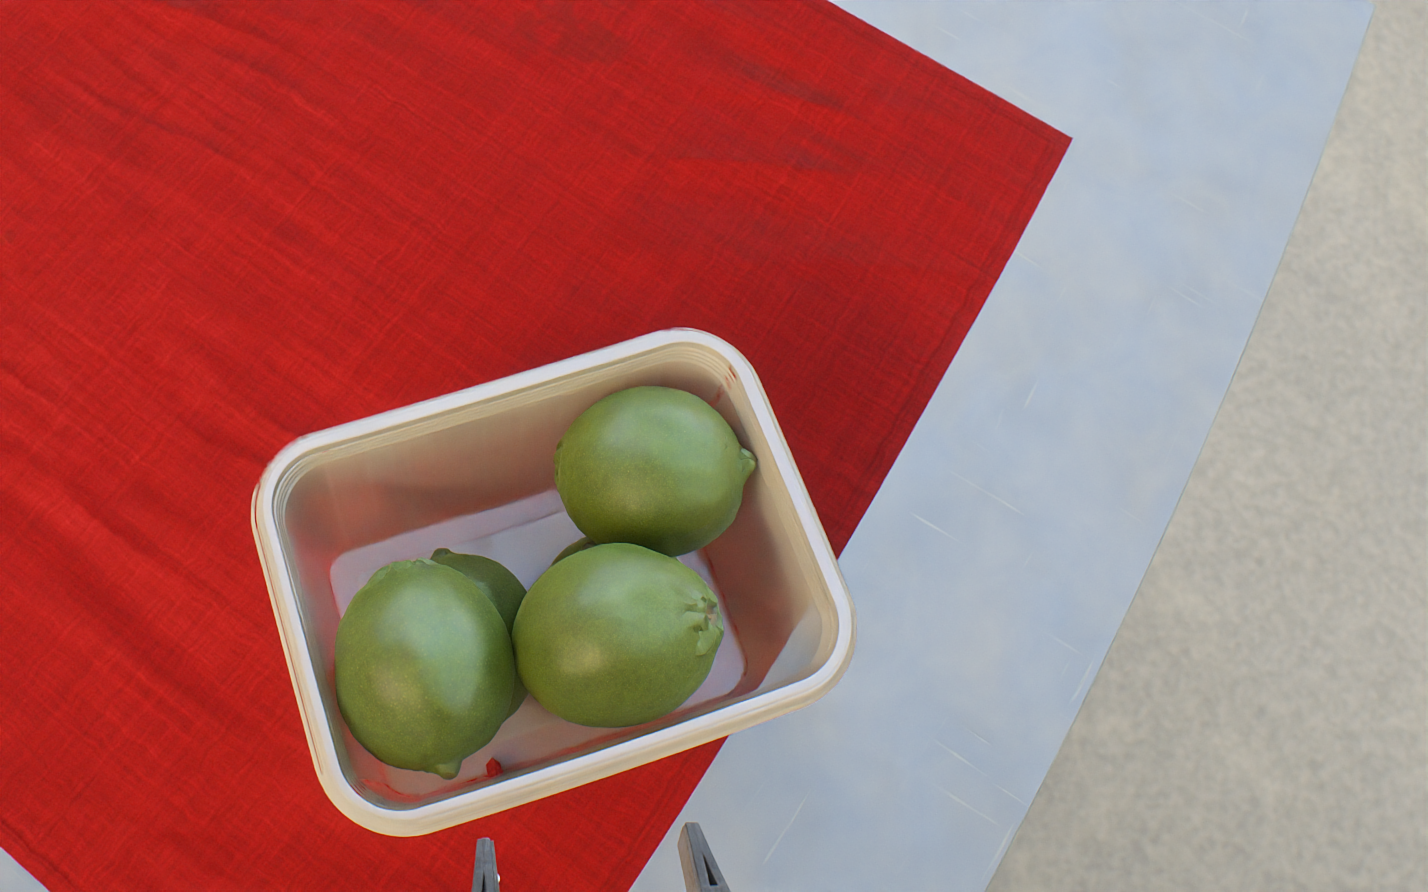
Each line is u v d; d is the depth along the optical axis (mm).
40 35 725
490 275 646
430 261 651
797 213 657
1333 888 1096
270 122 693
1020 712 532
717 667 548
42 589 573
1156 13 713
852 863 505
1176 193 655
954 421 600
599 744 452
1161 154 667
